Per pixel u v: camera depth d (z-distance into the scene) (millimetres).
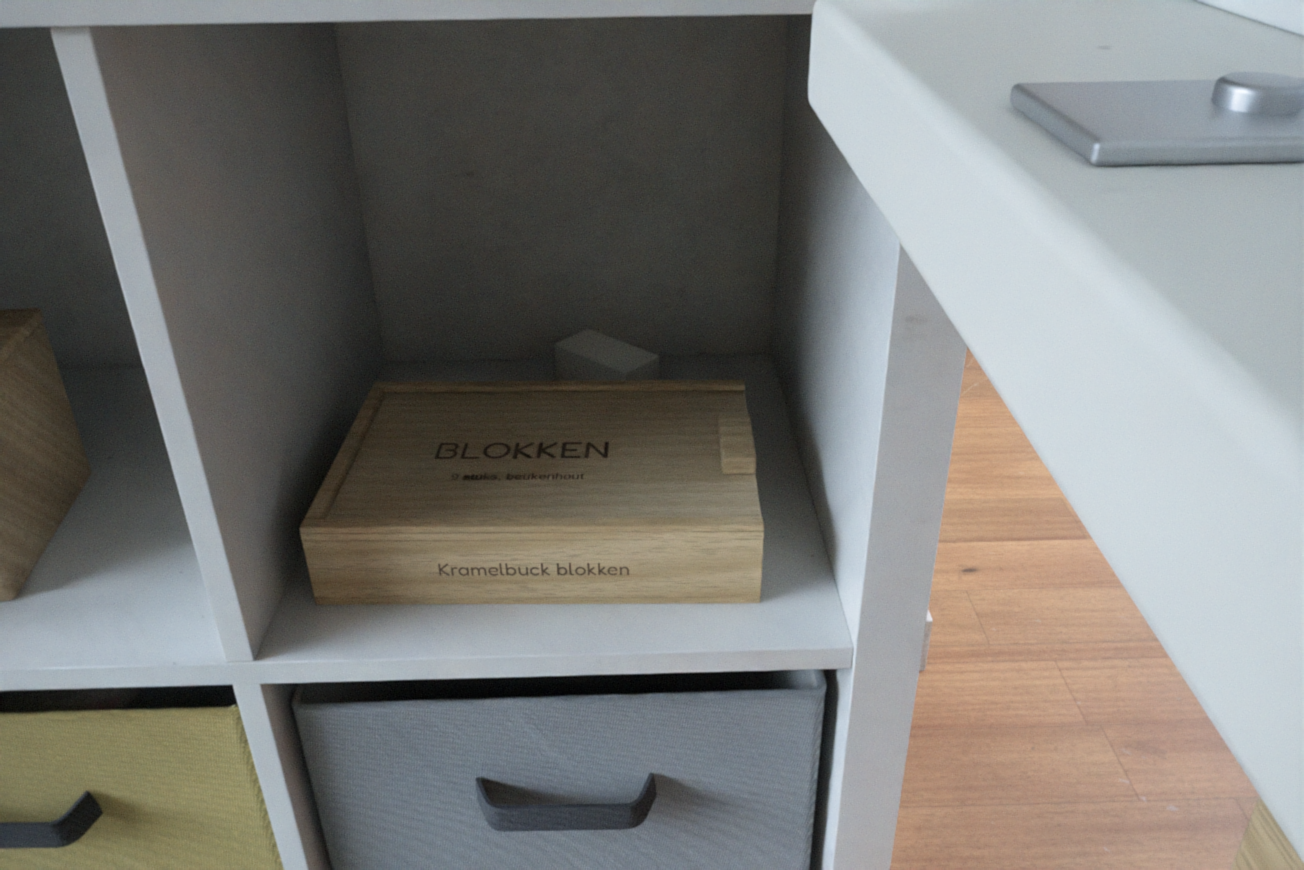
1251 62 165
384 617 631
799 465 773
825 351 673
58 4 423
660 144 847
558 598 638
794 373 806
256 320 615
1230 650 73
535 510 635
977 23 198
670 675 1077
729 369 908
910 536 562
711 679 1079
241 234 595
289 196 680
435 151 846
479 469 676
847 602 620
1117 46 177
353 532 615
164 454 797
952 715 1093
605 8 429
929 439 533
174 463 534
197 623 629
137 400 872
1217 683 75
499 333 926
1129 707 1100
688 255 894
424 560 624
